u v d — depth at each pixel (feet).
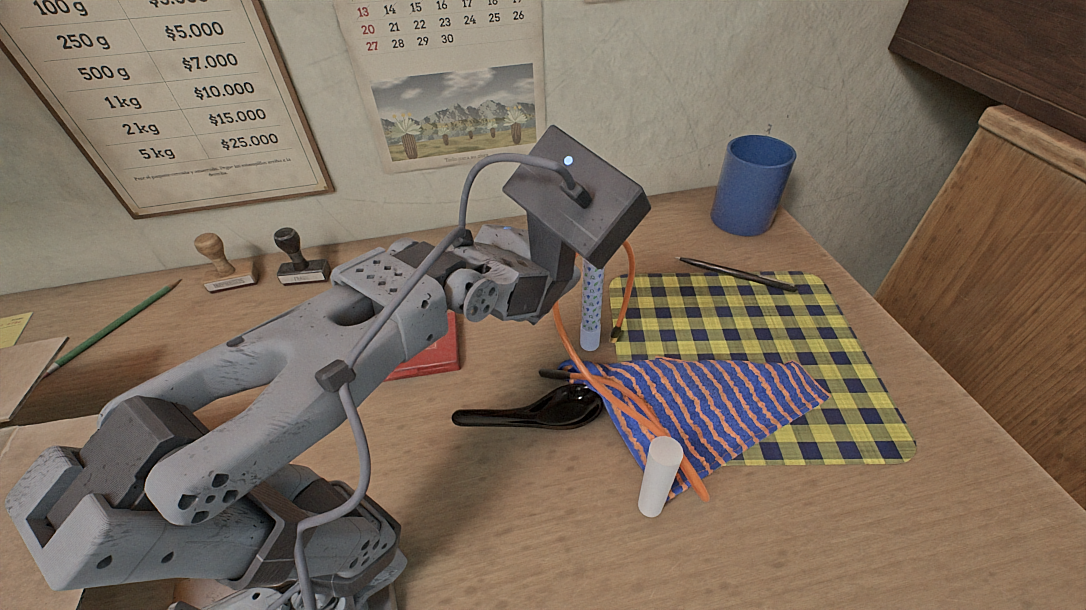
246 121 1.728
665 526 1.282
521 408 1.472
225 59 1.585
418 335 0.759
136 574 0.537
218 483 0.543
